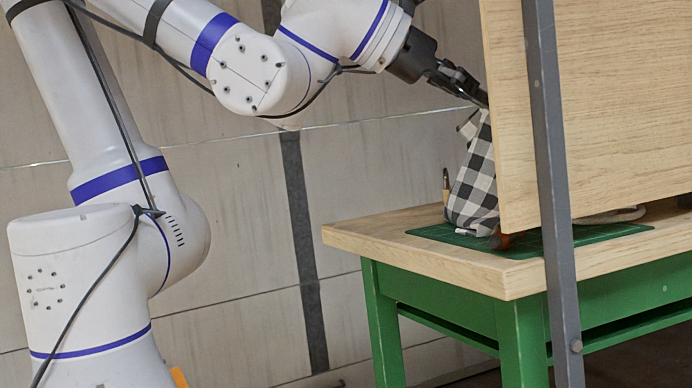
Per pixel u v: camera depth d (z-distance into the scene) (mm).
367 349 2453
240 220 2226
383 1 927
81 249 816
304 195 2311
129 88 2056
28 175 1957
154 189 1019
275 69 779
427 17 2464
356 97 2369
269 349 2297
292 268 2312
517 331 828
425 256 910
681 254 950
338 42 929
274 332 2301
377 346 1222
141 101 2073
